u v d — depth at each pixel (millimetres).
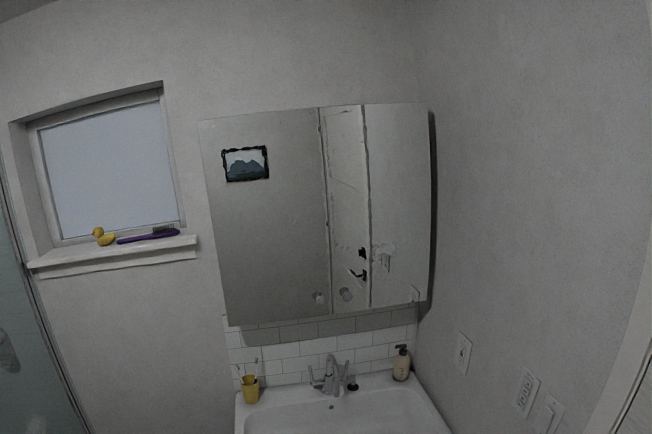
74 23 972
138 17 972
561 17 369
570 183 482
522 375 676
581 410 469
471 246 895
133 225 1385
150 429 1567
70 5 947
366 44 985
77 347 1415
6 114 1082
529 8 438
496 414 788
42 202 1325
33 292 1294
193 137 1117
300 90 1053
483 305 859
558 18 377
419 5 839
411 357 1398
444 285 1087
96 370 1453
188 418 1532
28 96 1061
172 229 1254
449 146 921
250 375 1388
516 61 540
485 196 790
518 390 689
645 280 317
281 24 976
